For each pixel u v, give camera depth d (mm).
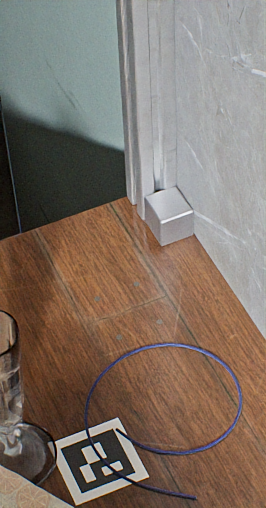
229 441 1038
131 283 1163
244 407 1061
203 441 1039
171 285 1159
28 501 991
